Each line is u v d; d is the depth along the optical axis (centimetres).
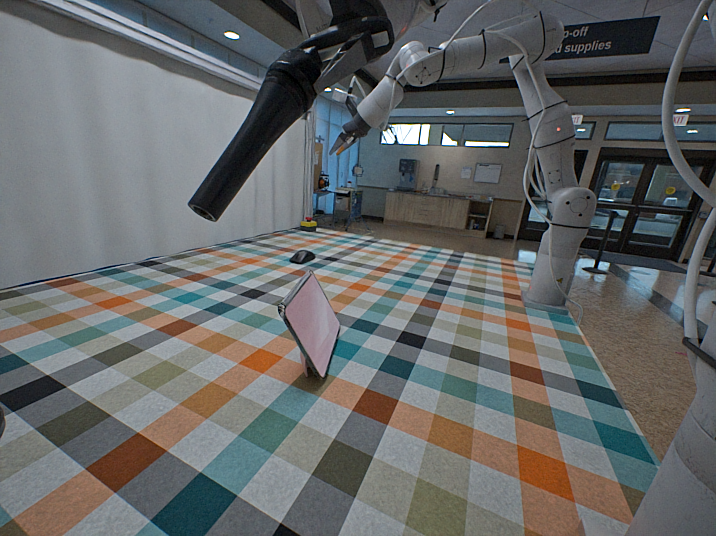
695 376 23.4
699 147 569.3
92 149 83.6
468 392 49.6
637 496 34.6
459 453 38.2
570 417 45.9
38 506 28.9
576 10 363.1
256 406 43.1
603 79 535.2
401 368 54.4
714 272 557.0
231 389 46.0
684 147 577.8
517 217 727.0
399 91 74.1
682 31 389.5
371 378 51.1
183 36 364.7
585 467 37.7
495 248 613.2
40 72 71.5
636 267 546.3
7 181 70.3
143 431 37.7
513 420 44.4
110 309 67.0
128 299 72.3
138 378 46.7
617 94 535.6
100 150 84.9
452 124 741.7
